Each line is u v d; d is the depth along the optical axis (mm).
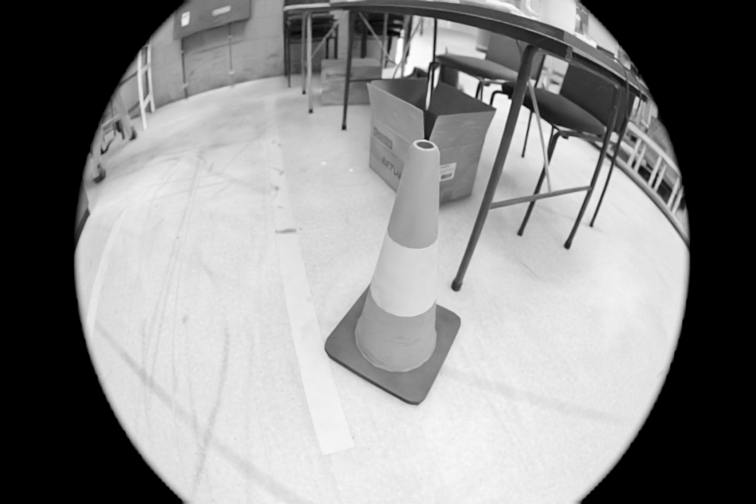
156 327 726
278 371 698
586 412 623
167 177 1314
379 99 1115
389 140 1177
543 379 709
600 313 868
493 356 762
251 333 765
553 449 563
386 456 574
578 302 902
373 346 694
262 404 632
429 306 627
